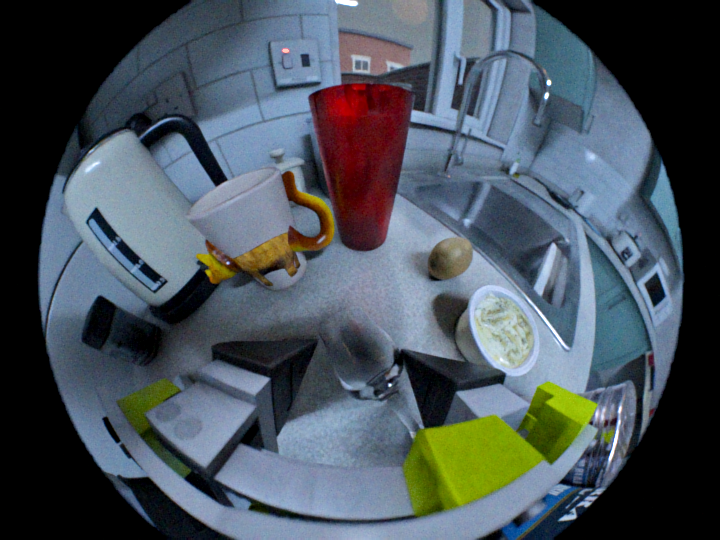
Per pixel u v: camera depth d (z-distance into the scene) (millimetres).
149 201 60
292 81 132
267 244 96
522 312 88
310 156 264
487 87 299
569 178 490
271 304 137
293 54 92
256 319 127
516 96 251
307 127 215
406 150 348
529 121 356
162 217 78
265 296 142
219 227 66
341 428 78
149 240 69
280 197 90
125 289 92
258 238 88
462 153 319
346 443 71
